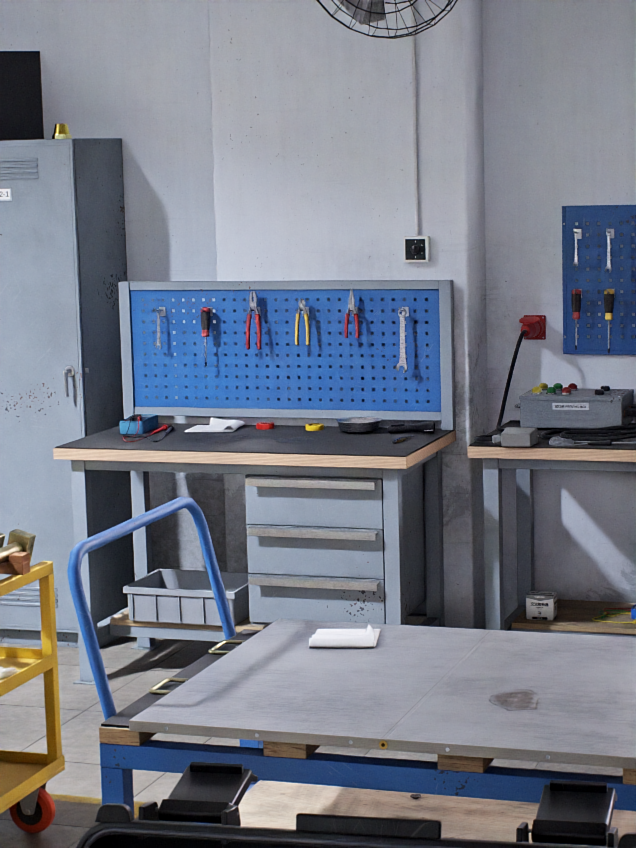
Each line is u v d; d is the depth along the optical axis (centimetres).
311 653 438.6
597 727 376.9
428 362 656.1
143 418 673.8
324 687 410.4
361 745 374.8
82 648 653.4
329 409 669.8
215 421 679.9
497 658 430.0
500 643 442.9
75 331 680.8
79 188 677.3
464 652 435.9
